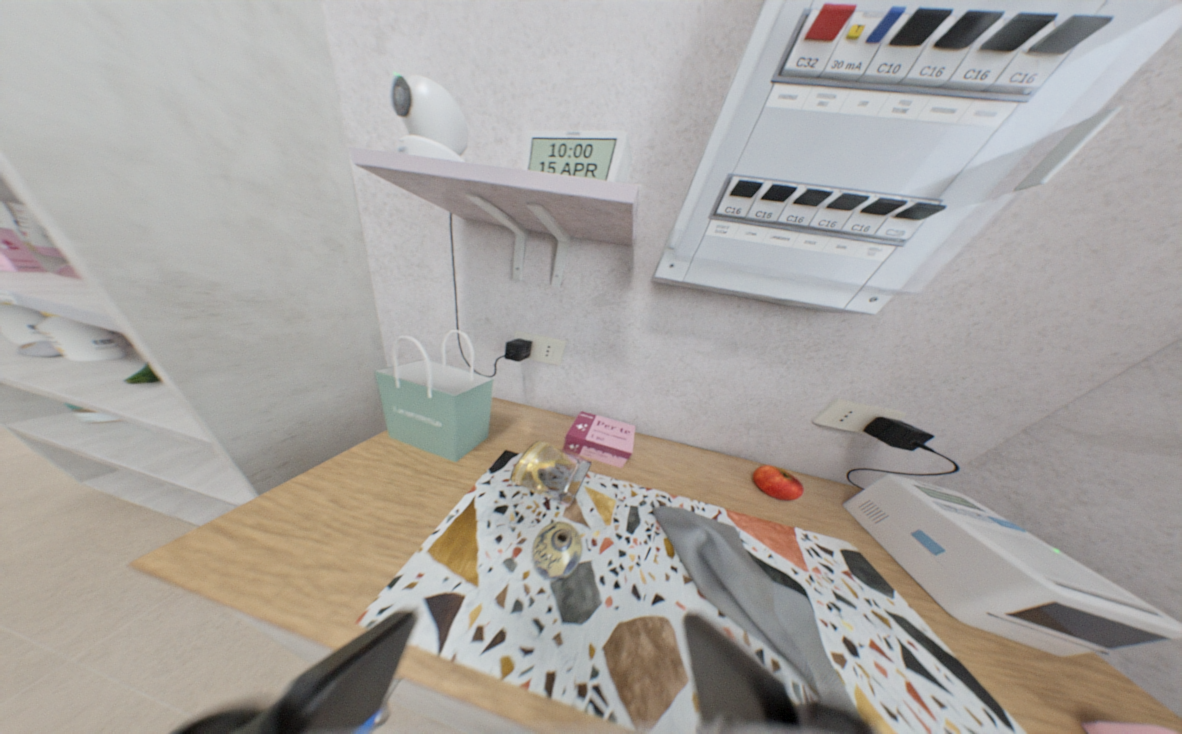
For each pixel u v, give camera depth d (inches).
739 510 13.91
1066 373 13.03
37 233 18.28
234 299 12.90
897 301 13.05
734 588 8.99
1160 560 10.38
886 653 8.57
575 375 19.44
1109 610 8.15
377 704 2.19
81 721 15.87
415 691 10.17
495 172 8.55
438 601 7.74
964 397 14.55
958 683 8.13
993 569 9.68
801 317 14.32
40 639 18.51
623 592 8.91
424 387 11.42
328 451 20.81
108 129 8.73
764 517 13.74
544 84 11.87
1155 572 10.38
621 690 6.66
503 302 17.74
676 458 17.71
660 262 12.03
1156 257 10.52
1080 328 12.08
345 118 14.28
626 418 20.43
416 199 15.60
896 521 13.03
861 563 11.94
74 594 20.91
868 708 7.18
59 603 20.30
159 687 17.50
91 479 27.20
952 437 15.78
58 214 8.47
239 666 18.95
